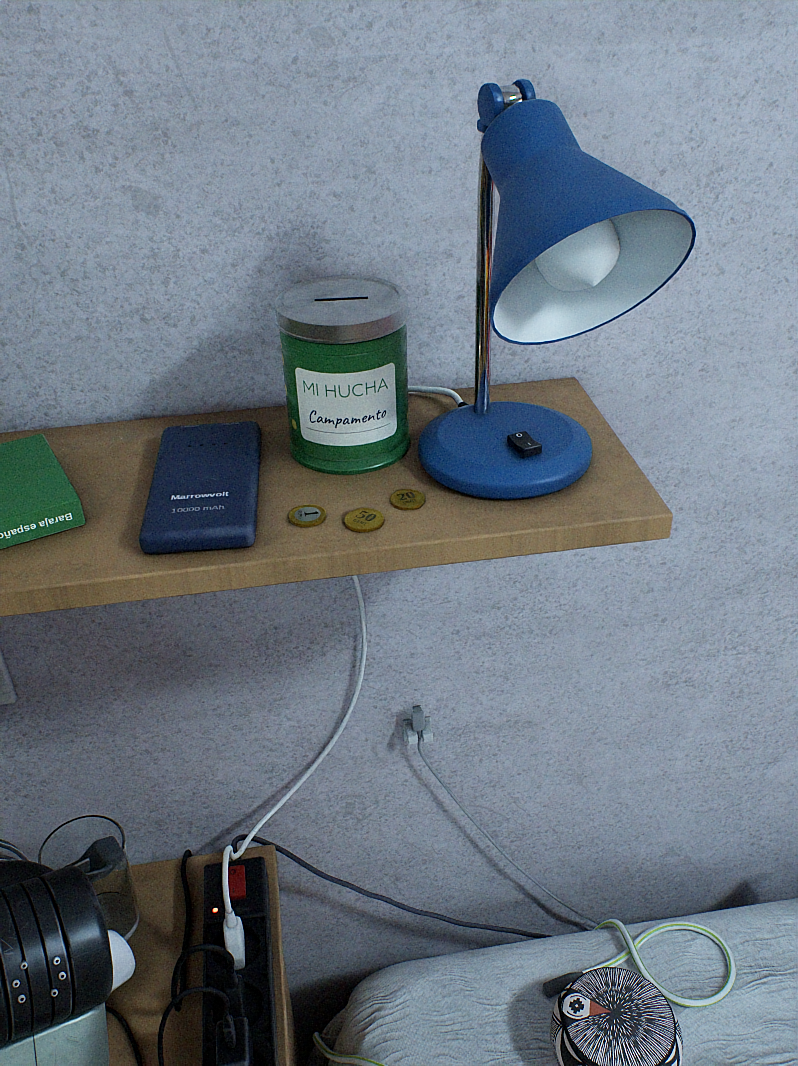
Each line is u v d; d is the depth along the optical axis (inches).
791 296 30.81
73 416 29.26
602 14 25.52
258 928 33.70
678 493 34.30
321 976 46.48
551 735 39.97
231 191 26.46
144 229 26.65
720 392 32.32
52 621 33.13
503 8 25.08
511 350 30.31
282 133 25.87
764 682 40.21
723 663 39.25
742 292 30.46
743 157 28.15
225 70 24.85
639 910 47.59
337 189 26.86
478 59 25.63
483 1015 38.91
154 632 34.04
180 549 23.10
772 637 38.87
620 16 25.61
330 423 25.25
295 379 25.12
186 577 22.83
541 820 42.79
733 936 41.51
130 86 24.72
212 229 26.92
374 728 38.21
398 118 26.11
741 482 34.47
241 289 27.95
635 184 19.42
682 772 42.50
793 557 36.75
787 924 41.91
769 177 28.60
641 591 36.50
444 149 26.73
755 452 33.86
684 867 46.26
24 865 22.37
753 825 45.32
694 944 41.25
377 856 42.39
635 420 32.39
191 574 22.80
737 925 42.04
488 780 40.86
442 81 25.79
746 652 39.11
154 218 26.53
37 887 20.29
